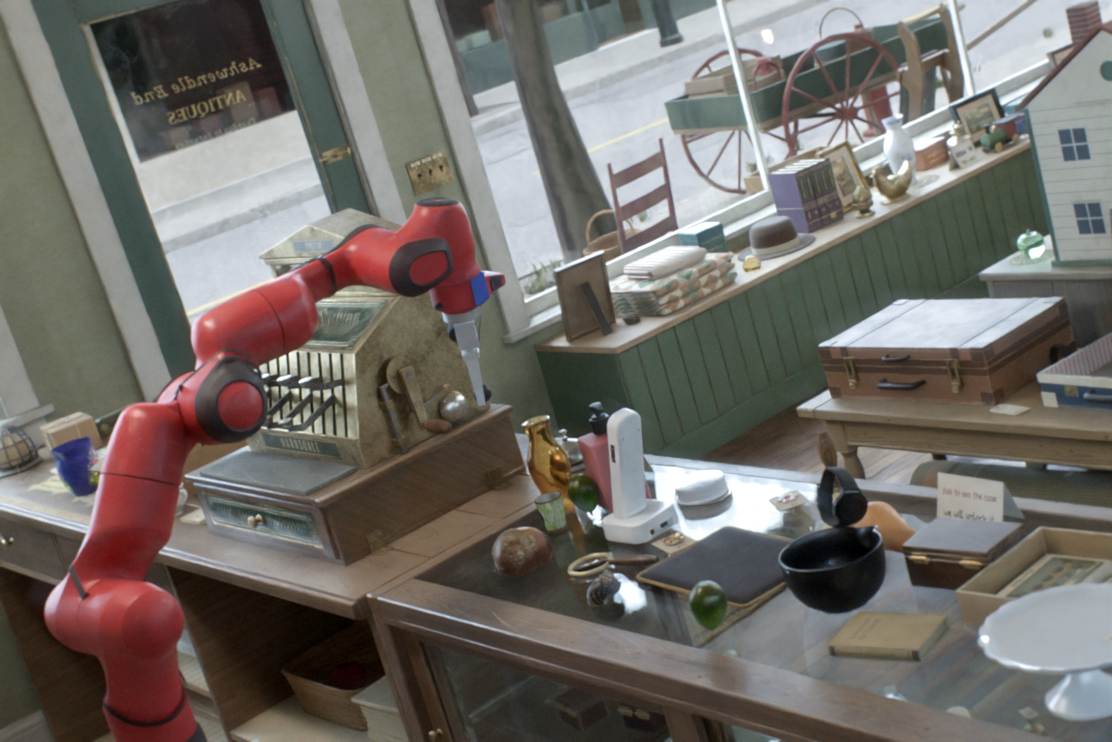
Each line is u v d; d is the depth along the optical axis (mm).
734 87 9968
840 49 9591
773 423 6026
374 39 5579
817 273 6218
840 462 5467
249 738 3555
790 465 5570
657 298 5846
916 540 2269
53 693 4677
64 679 4693
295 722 3563
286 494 3064
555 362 5949
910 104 8018
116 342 5085
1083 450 4082
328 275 2673
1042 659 1833
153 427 2384
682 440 5842
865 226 6335
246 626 3634
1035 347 4390
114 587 2334
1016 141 6905
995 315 4486
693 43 20564
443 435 3136
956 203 6660
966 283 6701
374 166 5572
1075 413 4093
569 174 9153
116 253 5055
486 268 5878
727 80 9504
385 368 3083
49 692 4670
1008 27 14802
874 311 6406
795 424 5948
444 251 2654
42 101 4910
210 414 2380
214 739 3832
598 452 2841
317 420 3173
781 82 9244
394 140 5637
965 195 6690
